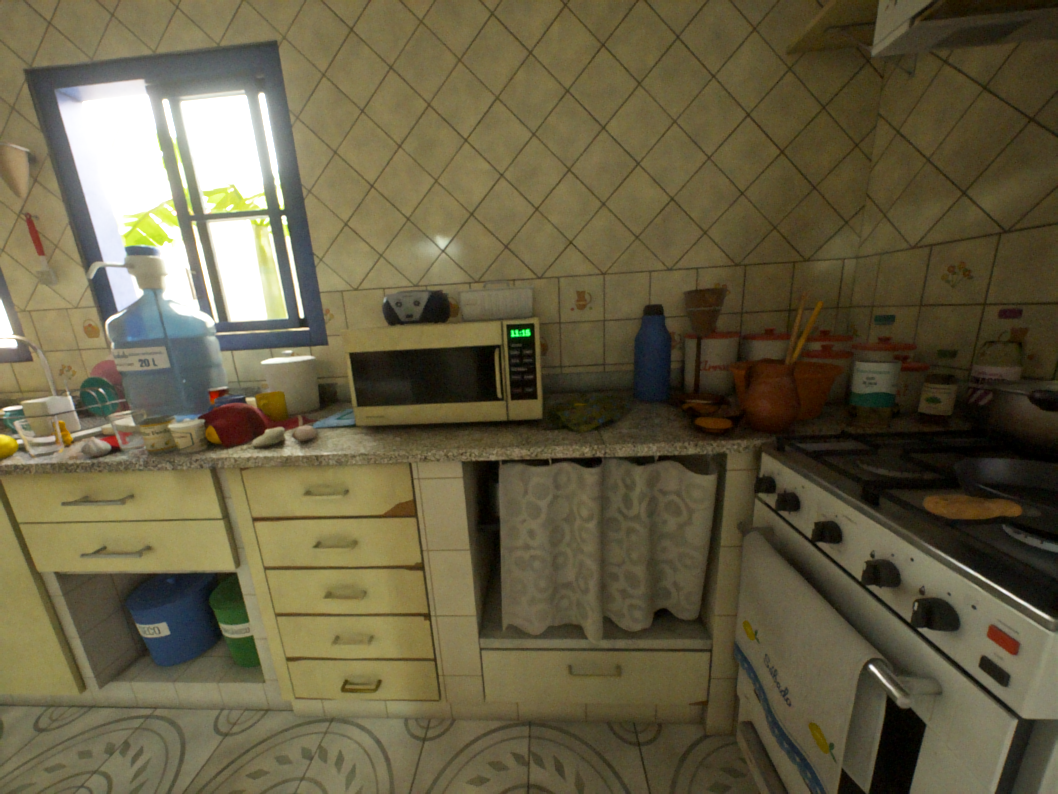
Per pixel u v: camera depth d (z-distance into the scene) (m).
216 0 1.235
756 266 1.324
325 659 1.092
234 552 1.038
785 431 0.879
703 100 1.219
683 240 1.318
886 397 0.848
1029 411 0.630
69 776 1.061
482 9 1.197
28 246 1.461
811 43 1.131
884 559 0.530
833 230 1.283
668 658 1.017
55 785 1.041
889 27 0.661
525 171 1.298
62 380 1.585
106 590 1.233
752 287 1.340
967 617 0.430
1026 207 0.845
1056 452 0.616
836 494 0.616
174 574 1.319
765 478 0.790
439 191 1.328
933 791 0.471
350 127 1.299
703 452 0.856
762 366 0.861
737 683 0.968
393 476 0.940
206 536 1.019
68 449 1.073
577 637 1.032
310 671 1.102
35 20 1.279
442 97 1.261
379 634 1.056
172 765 1.073
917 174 1.083
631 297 1.373
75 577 1.154
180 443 0.968
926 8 0.608
